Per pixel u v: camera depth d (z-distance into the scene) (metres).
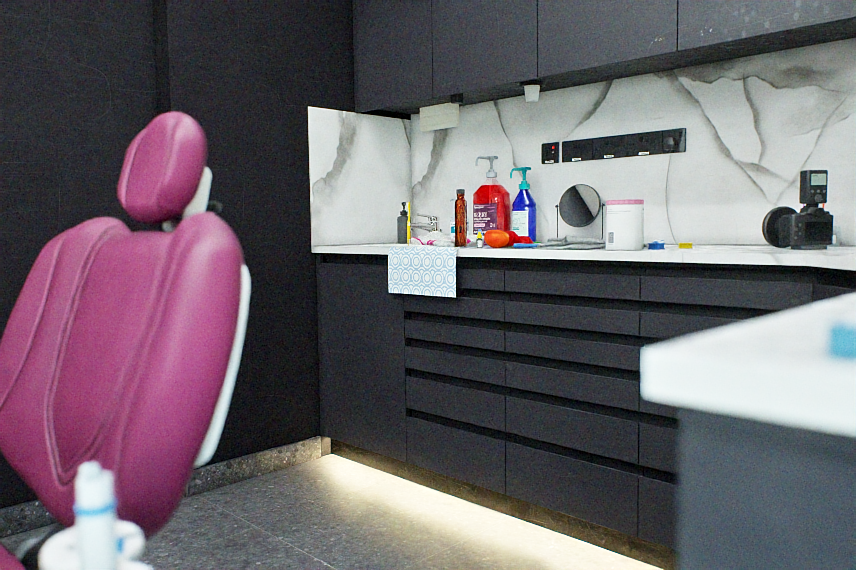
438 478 2.784
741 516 0.415
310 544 2.336
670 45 2.196
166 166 1.037
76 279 1.175
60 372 1.117
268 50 2.941
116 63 2.622
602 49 2.361
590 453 2.252
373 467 3.061
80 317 1.119
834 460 0.378
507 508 2.545
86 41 2.544
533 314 2.334
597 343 2.171
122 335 0.997
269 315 3.002
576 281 2.209
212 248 0.867
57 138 2.491
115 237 1.159
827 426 0.375
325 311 3.130
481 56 2.725
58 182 2.500
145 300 0.988
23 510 2.457
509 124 3.089
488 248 2.494
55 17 2.469
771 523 0.403
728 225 2.454
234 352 0.882
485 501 2.618
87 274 1.165
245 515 2.580
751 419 0.402
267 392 3.012
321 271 3.131
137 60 2.676
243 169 2.884
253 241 2.932
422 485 2.851
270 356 3.015
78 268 1.178
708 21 2.109
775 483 0.400
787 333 0.502
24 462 1.117
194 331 0.823
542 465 2.348
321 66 3.133
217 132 2.796
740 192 2.419
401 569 2.157
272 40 2.952
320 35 3.122
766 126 2.346
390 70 3.086
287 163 3.031
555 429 2.302
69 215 2.530
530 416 2.370
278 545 2.332
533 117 2.998
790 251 1.893
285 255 3.045
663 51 2.213
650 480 2.076
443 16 2.849
